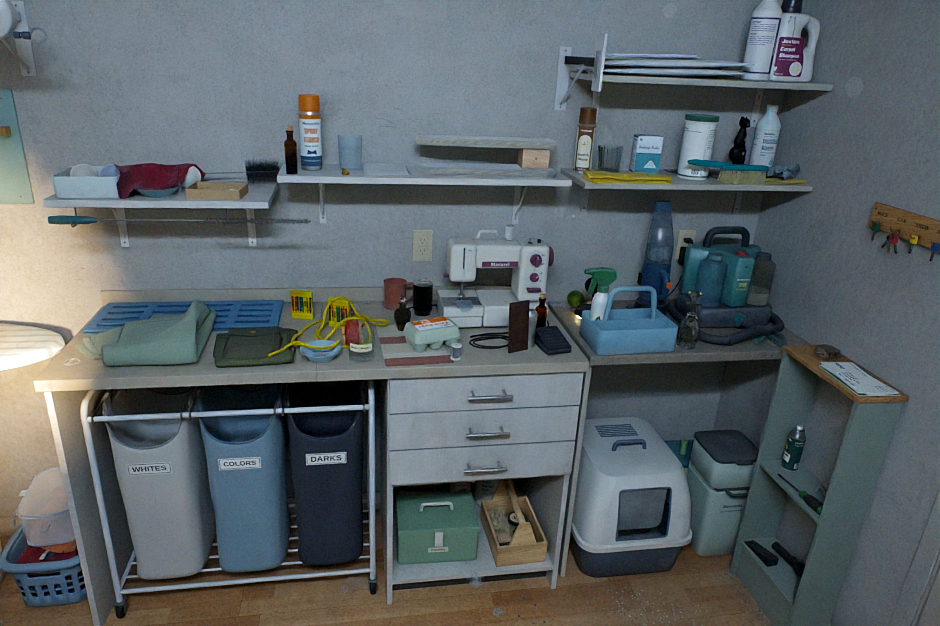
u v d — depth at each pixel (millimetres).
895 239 1834
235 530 2147
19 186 2027
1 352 1895
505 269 2408
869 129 1960
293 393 2263
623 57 2018
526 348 2024
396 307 2270
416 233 2297
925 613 1802
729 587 2387
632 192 2379
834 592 2092
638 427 2561
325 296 2313
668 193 2404
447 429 1998
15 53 1843
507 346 2043
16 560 2165
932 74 1747
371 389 2015
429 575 2240
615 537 2304
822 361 2024
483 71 2138
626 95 2245
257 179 2093
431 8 2043
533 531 2427
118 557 2248
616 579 2397
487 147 2232
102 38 1927
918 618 1827
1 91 1925
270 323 2087
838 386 1884
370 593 2266
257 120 2080
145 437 2268
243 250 2224
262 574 2342
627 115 2271
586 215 2382
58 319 2207
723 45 2236
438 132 2186
